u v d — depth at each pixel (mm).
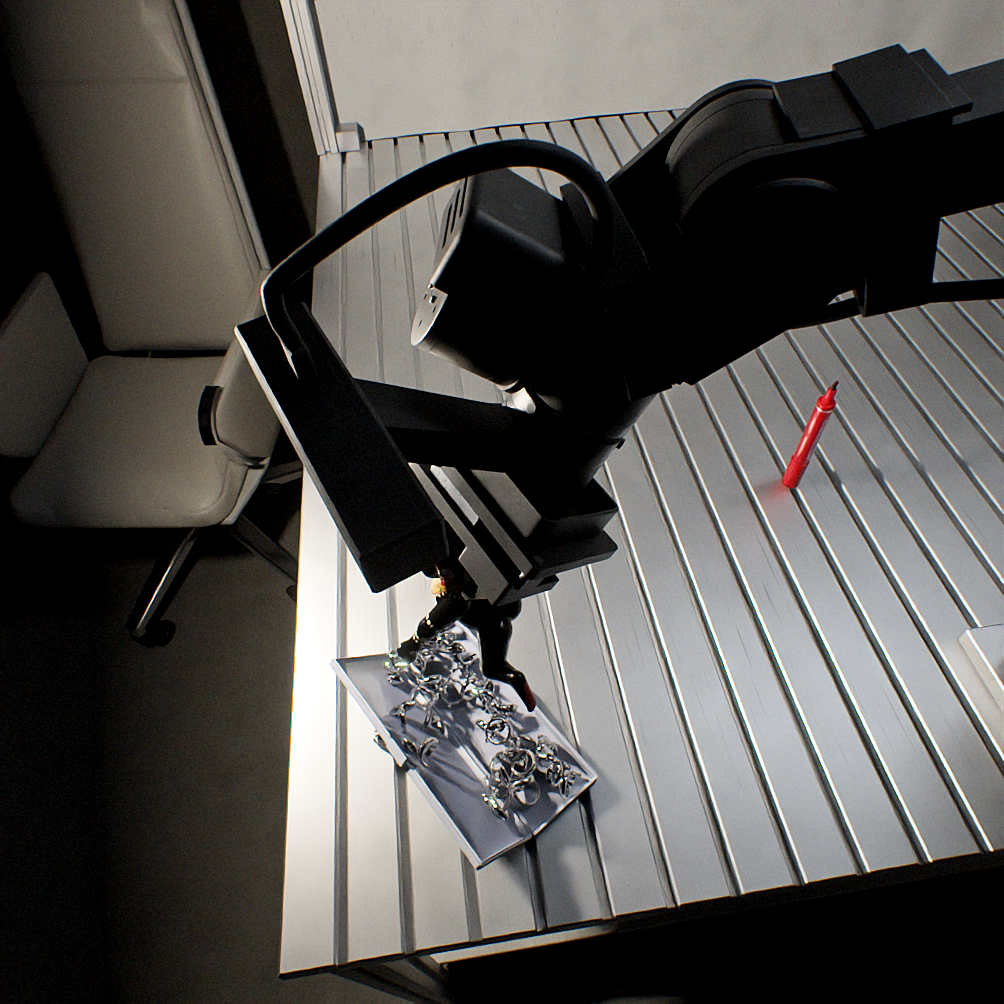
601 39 1227
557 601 663
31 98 1312
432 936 495
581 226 249
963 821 531
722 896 505
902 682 601
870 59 224
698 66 1279
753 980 1205
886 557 681
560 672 631
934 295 235
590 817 553
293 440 240
